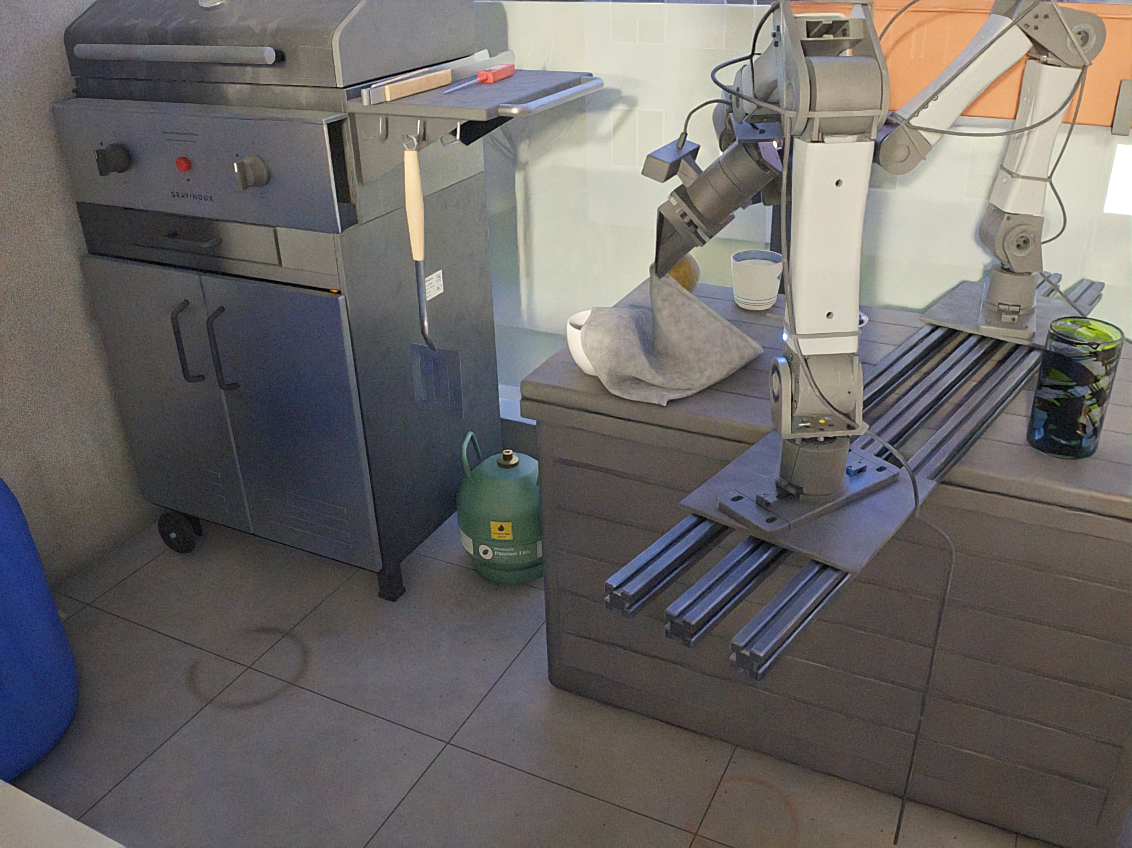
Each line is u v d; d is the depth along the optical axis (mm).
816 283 890
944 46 1372
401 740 1500
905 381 1280
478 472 1805
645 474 1311
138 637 1730
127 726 1536
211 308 1612
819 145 832
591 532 1397
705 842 1320
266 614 1781
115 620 1774
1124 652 1113
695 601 852
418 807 1385
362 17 1399
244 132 1443
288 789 1418
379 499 1669
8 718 1374
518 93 1404
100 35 1560
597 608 1456
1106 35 1275
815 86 811
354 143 1437
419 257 1415
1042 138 1258
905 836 1316
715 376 1269
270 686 1612
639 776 1426
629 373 1268
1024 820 1280
